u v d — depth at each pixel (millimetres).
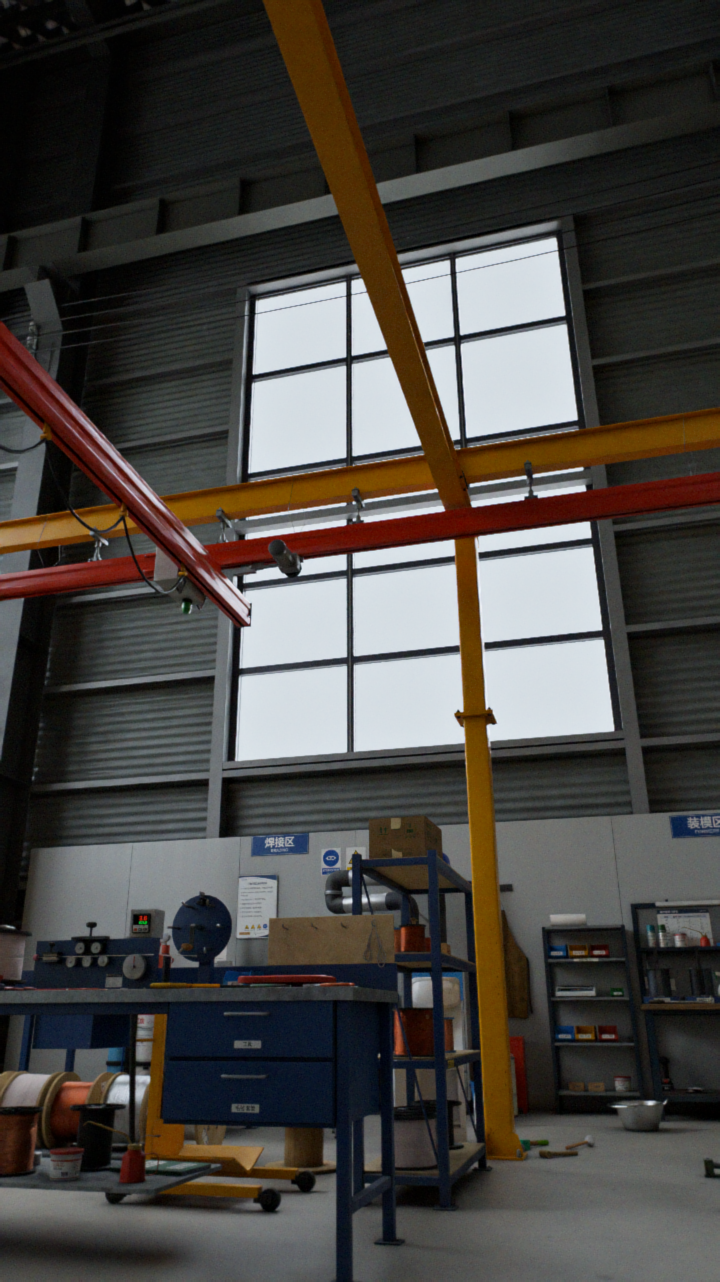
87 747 10294
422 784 9085
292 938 3597
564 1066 7642
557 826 8373
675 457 9658
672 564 9233
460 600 6222
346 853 8811
